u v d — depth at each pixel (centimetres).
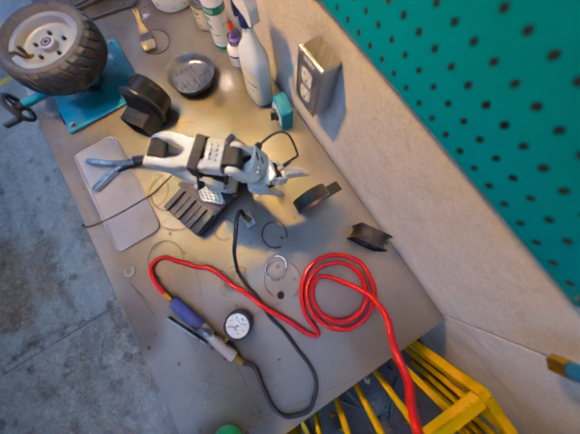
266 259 54.9
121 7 69.9
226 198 53.2
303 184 58.4
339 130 48.2
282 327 51.1
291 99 62.3
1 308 139.6
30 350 134.6
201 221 52.8
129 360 132.7
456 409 38.4
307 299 51.8
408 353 68.8
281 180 38.2
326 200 57.5
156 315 52.7
